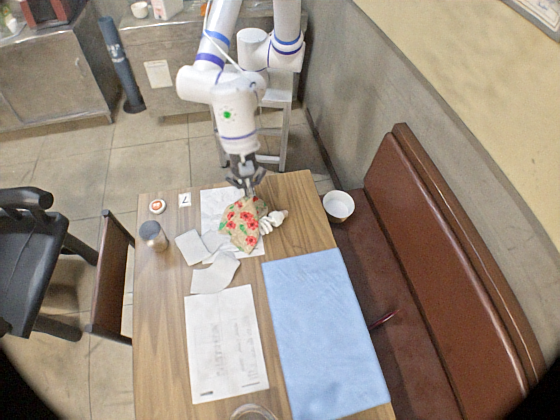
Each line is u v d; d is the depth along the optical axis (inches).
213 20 32.51
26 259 45.91
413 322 43.67
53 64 70.10
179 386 28.51
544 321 25.48
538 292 26.38
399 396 37.19
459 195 36.84
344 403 28.43
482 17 28.76
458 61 33.49
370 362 31.03
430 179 39.15
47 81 73.15
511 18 25.38
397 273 48.58
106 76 85.12
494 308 29.61
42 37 62.41
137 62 71.63
